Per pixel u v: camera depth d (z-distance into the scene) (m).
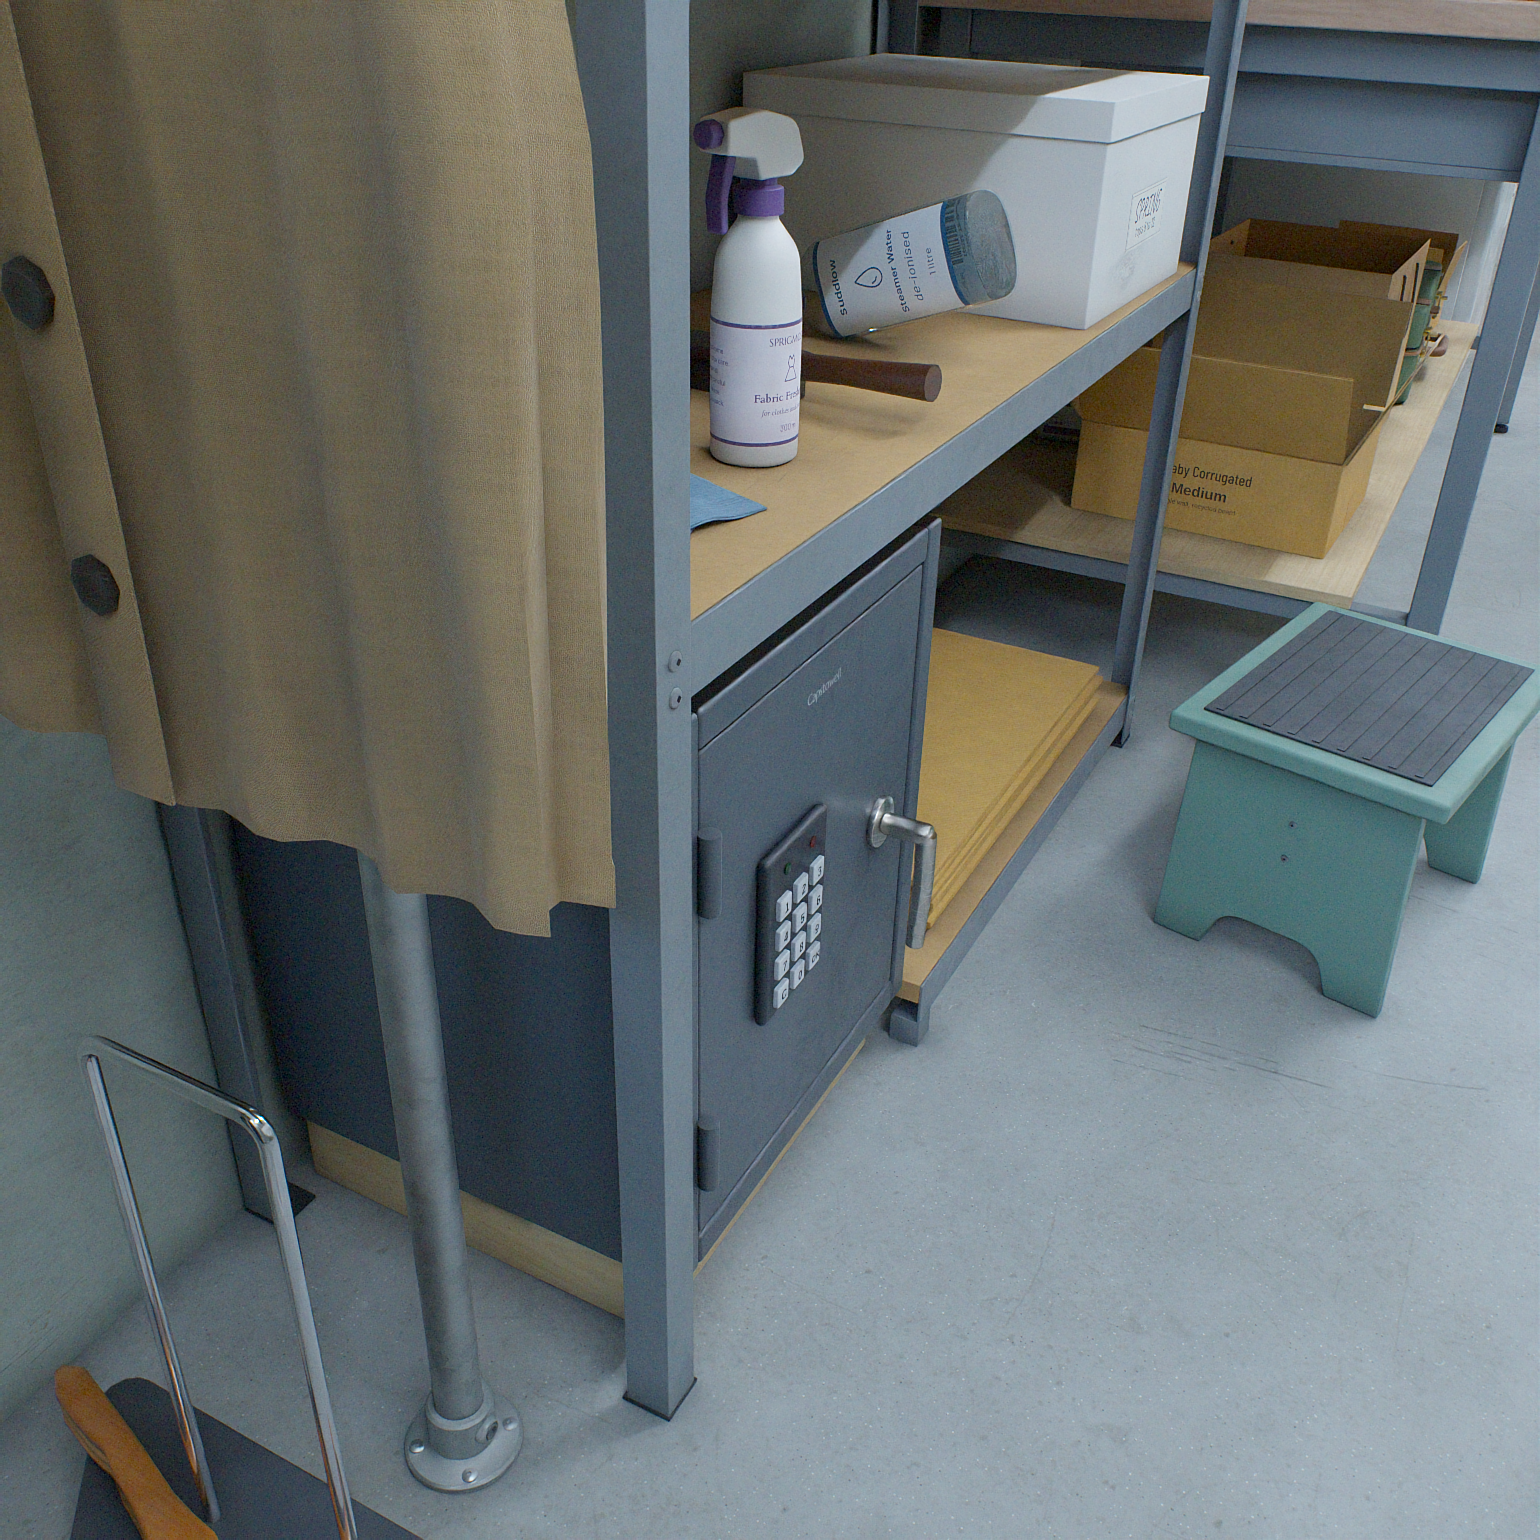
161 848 1.061
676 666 0.786
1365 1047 1.457
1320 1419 1.091
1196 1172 1.306
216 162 0.489
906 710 1.213
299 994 1.151
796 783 1.041
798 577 0.911
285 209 0.478
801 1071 1.208
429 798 0.569
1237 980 1.545
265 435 0.537
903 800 1.266
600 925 0.953
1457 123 1.643
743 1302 1.172
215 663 0.602
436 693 0.541
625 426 0.716
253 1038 1.202
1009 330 1.391
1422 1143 1.343
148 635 0.607
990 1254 1.220
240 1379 1.098
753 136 0.922
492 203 0.436
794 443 1.034
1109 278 1.426
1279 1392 1.110
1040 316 1.414
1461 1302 1.187
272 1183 0.688
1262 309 2.203
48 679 0.662
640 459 0.720
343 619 0.556
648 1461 1.049
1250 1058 1.439
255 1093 1.208
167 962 1.094
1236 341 2.230
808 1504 1.023
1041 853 1.747
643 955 0.873
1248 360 2.228
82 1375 0.958
